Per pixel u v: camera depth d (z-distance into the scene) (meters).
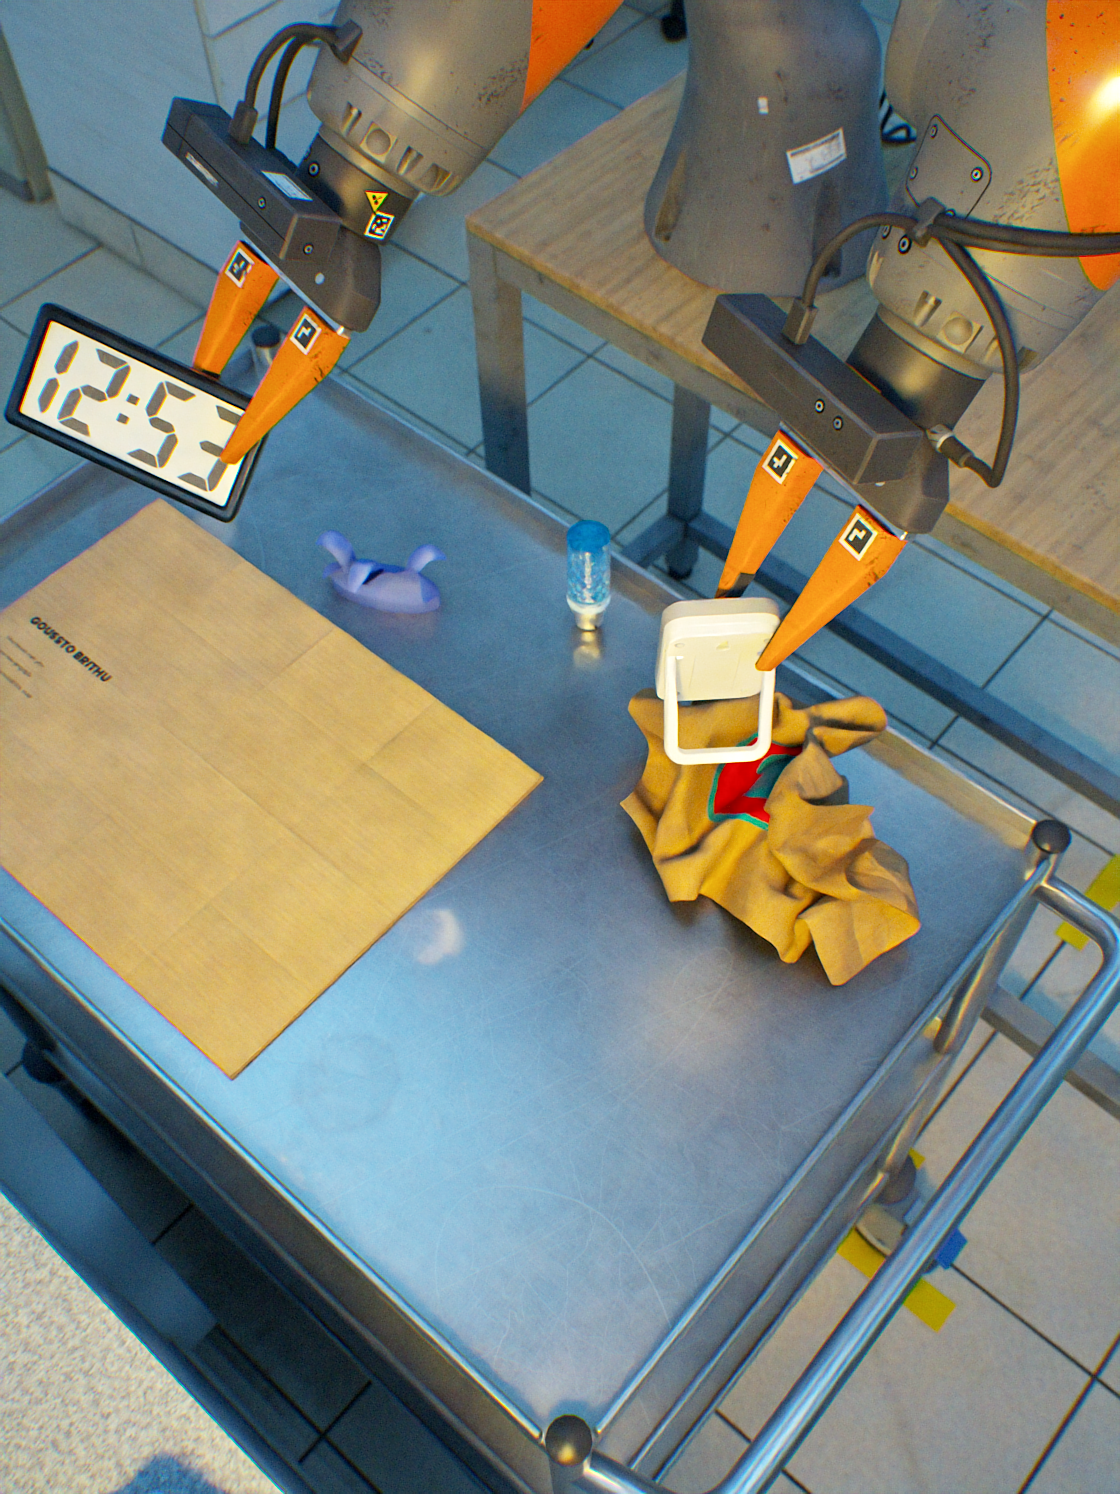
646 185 1.487
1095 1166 1.761
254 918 0.996
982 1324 1.663
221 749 1.073
